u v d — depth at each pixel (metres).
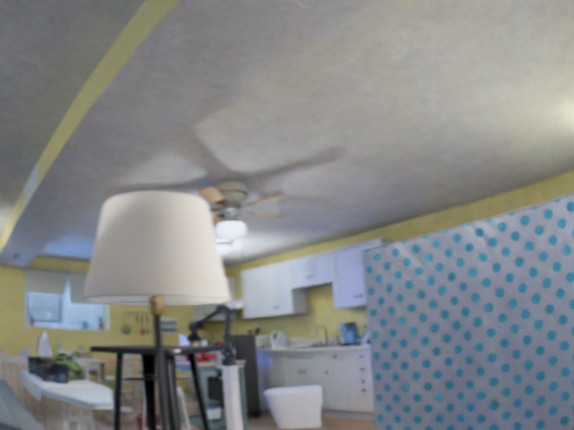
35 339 5.489
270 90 2.108
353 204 4.199
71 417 3.319
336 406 4.625
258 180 3.371
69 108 2.044
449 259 1.199
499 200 4.173
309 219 4.650
